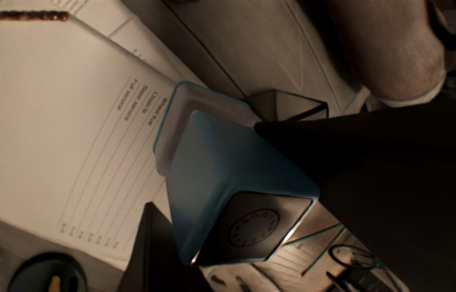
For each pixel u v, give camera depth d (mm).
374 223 50
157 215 68
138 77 167
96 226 189
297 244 2108
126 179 190
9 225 145
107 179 181
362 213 53
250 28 196
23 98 127
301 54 233
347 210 59
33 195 151
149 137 188
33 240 161
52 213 164
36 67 126
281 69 228
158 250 50
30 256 163
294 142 62
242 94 217
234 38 193
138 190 199
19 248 154
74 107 150
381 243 52
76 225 179
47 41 124
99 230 192
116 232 202
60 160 156
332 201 64
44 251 170
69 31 130
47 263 164
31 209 153
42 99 135
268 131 73
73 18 128
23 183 144
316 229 2179
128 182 192
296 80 242
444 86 2635
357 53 197
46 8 115
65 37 130
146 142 188
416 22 138
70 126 152
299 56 232
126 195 195
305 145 58
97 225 189
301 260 2318
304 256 2311
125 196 194
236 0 180
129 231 209
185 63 182
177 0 150
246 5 186
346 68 275
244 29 194
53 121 144
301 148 61
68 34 130
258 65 214
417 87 182
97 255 200
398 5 131
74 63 140
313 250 2363
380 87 208
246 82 214
